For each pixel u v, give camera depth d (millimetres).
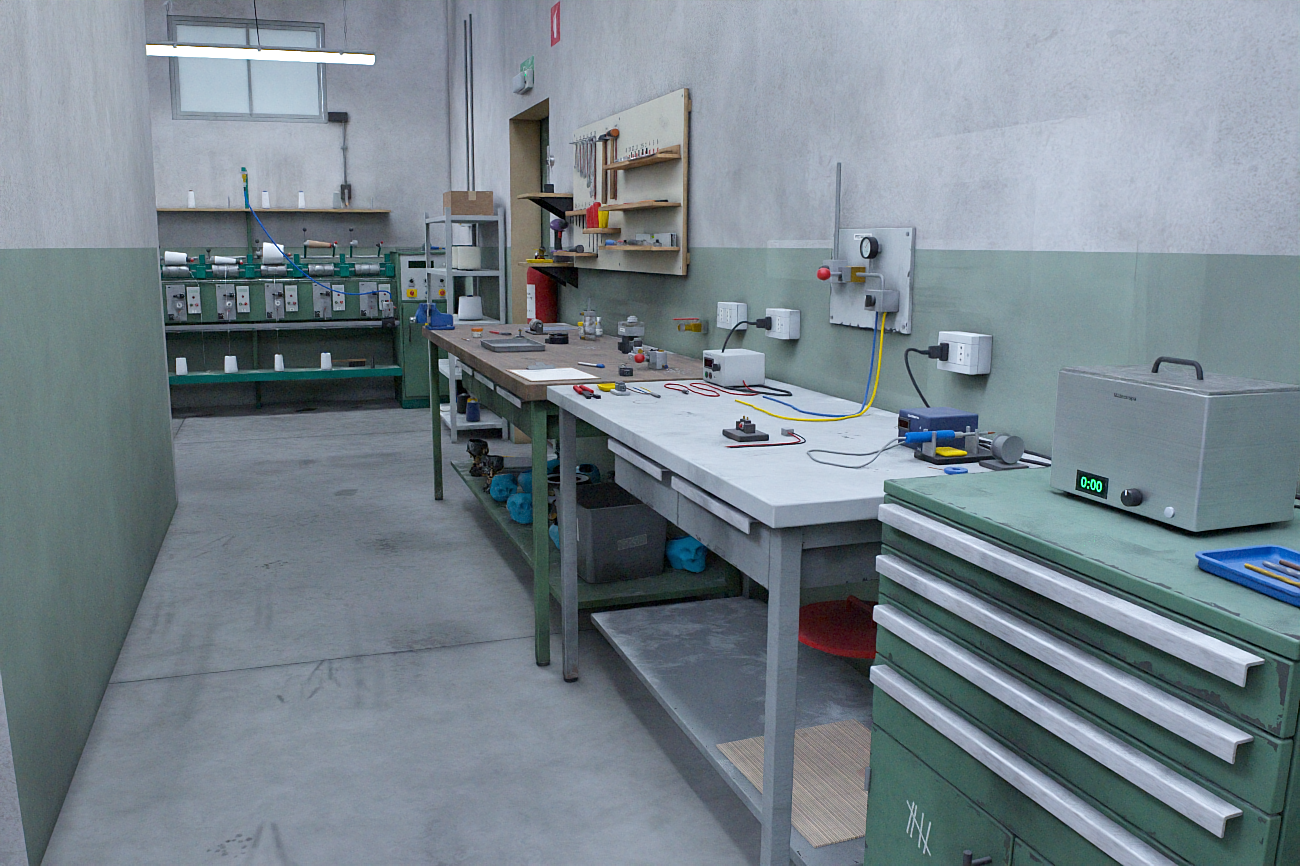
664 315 4086
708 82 3541
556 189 5541
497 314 7251
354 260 8720
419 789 2515
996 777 1369
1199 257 1676
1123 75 1803
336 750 2705
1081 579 1199
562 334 4313
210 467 6165
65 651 2560
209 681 3123
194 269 8078
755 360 3011
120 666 3222
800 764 2235
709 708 2520
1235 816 994
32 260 2456
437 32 8609
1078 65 1905
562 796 2491
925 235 2404
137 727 2811
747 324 3361
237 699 3002
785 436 2239
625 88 4373
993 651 1363
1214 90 1624
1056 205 1987
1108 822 1165
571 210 5164
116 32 3951
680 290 3906
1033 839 1302
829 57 2765
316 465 6241
